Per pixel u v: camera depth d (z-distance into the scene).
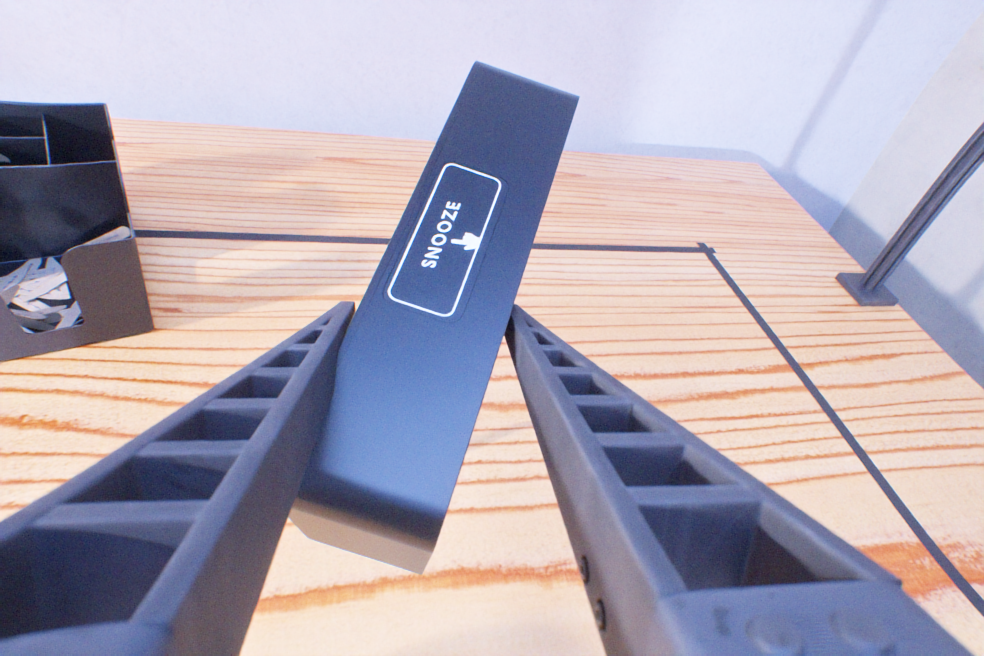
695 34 0.926
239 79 0.817
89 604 0.064
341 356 0.133
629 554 0.062
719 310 0.706
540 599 0.414
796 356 0.668
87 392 0.467
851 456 0.570
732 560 0.074
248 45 0.790
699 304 0.707
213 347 0.523
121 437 0.444
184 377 0.494
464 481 0.470
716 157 1.106
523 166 0.170
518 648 0.388
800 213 0.938
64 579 0.063
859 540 0.500
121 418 0.456
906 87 1.094
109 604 0.064
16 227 0.530
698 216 0.869
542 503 0.469
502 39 0.862
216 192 0.691
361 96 0.873
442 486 0.124
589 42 0.896
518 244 0.157
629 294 0.697
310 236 0.664
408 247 0.150
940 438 0.613
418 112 0.910
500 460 0.491
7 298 0.487
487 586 0.414
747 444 0.557
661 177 0.942
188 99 0.820
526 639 0.393
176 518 0.063
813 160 1.168
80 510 0.063
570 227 0.783
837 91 1.064
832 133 1.131
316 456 0.122
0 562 0.059
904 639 0.051
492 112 0.178
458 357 0.138
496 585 0.415
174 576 0.053
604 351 0.614
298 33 0.794
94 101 0.794
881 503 0.534
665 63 0.949
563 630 0.402
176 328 0.531
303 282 0.606
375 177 0.782
